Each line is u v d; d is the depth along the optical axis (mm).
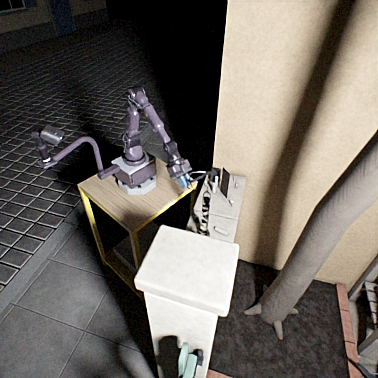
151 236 2141
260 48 1220
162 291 791
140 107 1197
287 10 1106
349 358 1624
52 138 976
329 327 1795
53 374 1628
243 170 1656
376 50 1099
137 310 1933
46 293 2022
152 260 860
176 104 4751
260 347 1696
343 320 1797
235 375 1579
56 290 2042
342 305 1879
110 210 1476
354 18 1058
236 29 1203
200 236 938
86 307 1945
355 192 844
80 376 1622
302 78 1244
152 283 799
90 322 1867
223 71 1331
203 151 3573
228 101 1417
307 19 1104
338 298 1920
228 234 1314
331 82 1218
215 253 884
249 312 1846
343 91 1226
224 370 1595
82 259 2257
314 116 1332
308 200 1647
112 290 2048
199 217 1399
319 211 1012
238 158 1614
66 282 2094
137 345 1757
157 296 826
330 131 1353
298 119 1364
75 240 2409
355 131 1317
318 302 1925
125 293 2031
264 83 1308
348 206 890
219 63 6718
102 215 2650
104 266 2208
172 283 799
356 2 1027
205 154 3517
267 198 1733
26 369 1645
